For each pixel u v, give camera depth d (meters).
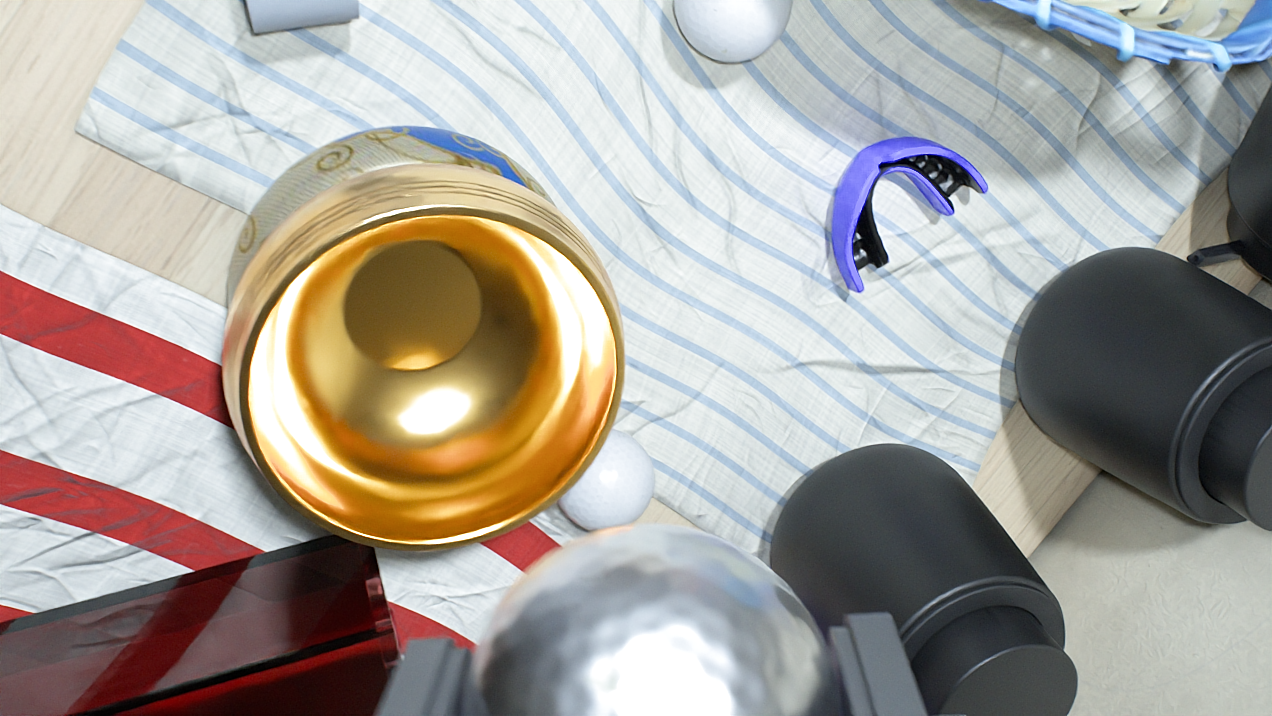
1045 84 0.510
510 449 0.435
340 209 0.346
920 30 0.481
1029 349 0.534
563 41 0.435
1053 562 0.616
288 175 0.400
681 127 0.464
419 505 0.421
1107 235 0.553
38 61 0.384
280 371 0.406
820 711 0.122
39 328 0.415
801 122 0.480
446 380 0.440
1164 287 0.499
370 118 0.424
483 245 0.420
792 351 0.522
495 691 0.121
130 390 0.434
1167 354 0.474
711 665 0.116
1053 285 0.535
